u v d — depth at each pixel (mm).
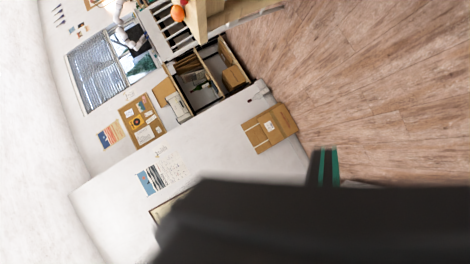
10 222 1037
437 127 595
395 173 956
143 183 1972
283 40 1368
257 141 2031
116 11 1992
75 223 1780
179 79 2746
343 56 937
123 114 2639
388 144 927
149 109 2672
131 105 2658
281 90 1869
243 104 2114
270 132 2001
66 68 2634
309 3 924
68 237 1572
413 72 604
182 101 2283
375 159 1086
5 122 1390
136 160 1988
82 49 2732
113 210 1923
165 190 1985
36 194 1457
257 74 2192
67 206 1801
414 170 805
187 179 2011
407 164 841
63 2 2717
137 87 2695
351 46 848
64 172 2032
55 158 1981
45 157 1815
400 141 833
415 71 593
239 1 554
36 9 2596
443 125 564
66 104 2592
